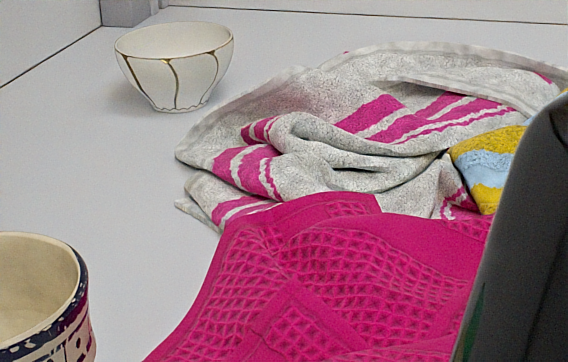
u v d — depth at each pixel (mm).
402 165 736
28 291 428
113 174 789
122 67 875
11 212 739
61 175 791
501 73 827
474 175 687
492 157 692
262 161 707
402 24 1088
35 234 421
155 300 626
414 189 669
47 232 710
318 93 791
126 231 706
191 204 729
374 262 603
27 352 358
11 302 431
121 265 666
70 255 406
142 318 609
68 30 1071
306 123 739
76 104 923
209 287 607
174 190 760
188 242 689
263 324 559
